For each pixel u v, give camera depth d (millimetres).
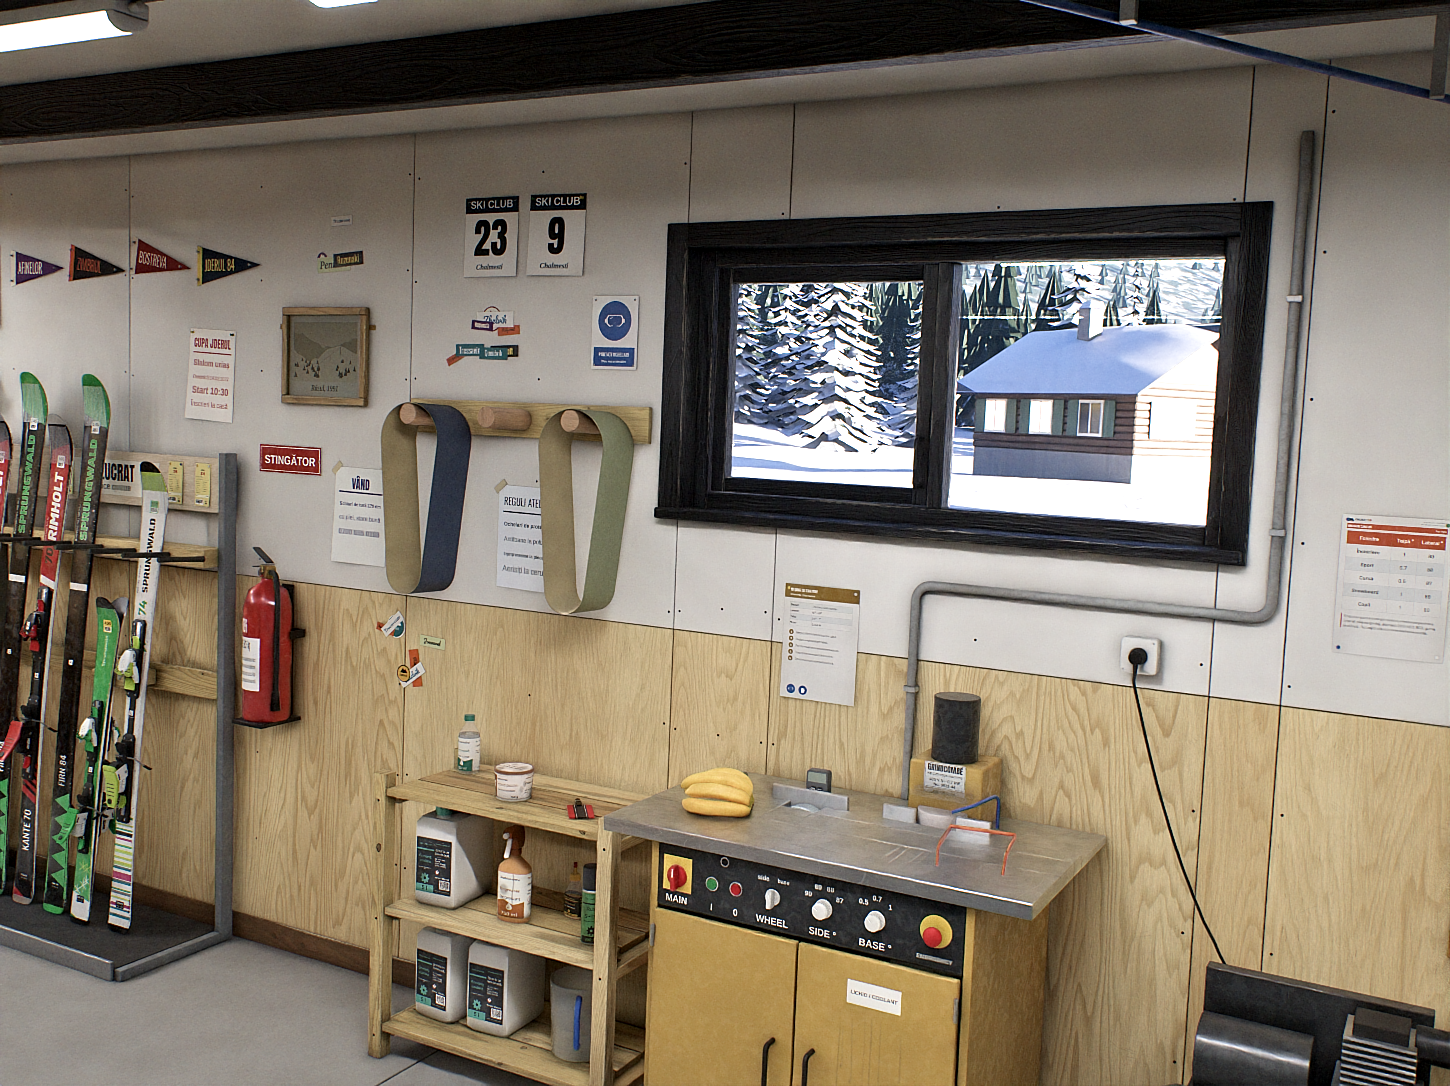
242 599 4560
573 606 3804
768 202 3561
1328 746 2995
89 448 4722
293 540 4434
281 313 4402
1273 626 3034
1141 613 3169
